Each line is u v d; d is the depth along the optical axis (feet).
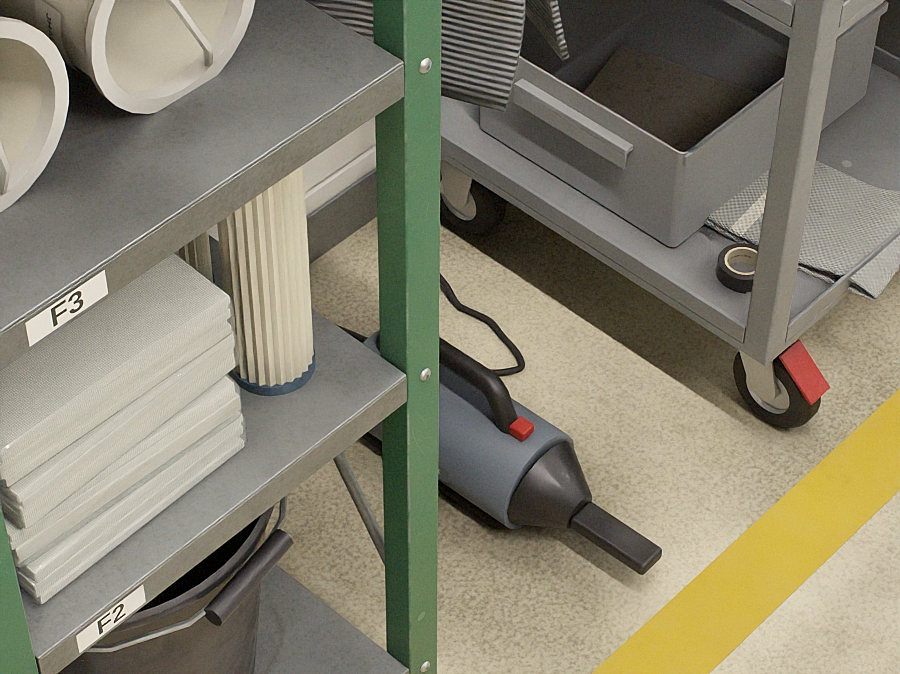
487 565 7.082
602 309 7.861
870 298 7.226
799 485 7.318
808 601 6.996
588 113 7.290
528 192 7.469
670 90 7.855
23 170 4.383
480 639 6.885
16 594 4.649
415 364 5.429
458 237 8.103
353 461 7.371
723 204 7.482
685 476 7.341
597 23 8.016
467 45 5.094
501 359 7.692
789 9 6.118
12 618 4.684
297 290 5.178
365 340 7.261
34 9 4.477
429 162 4.992
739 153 7.369
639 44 8.094
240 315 5.208
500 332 7.748
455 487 7.114
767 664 6.830
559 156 7.531
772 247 6.726
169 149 4.507
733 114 7.770
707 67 8.010
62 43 4.450
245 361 5.323
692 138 7.682
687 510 7.243
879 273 7.263
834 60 7.555
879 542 7.159
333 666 6.336
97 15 4.313
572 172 7.528
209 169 4.467
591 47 8.068
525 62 7.380
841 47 7.543
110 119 4.568
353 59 4.706
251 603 5.823
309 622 6.440
